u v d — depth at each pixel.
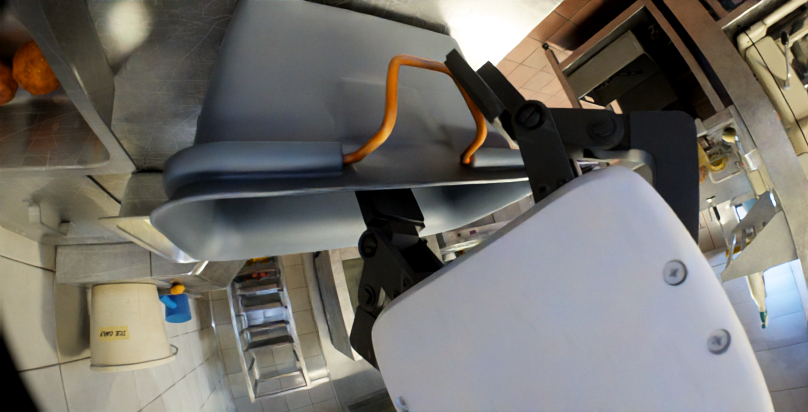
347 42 0.156
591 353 0.052
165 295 0.560
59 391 0.181
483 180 0.138
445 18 0.210
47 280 0.250
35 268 0.222
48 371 0.175
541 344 0.058
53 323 0.235
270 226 0.172
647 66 1.528
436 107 0.171
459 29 0.225
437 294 0.077
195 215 0.105
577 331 0.055
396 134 0.138
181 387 0.782
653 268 0.052
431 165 0.138
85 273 0.310
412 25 0.207
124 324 0.346
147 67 0.140
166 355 0.407
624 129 0.079
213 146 0.077
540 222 0.069
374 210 0.106
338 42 0.152
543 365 0.056
